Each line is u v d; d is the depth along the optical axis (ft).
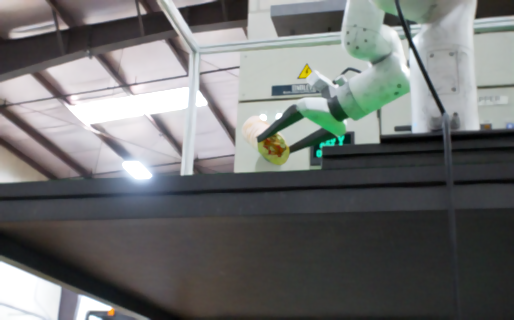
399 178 3.257
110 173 72.271
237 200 3.457
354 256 4.577
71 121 61.148
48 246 4.750
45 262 5.017
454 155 3.293
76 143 65.101
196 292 6.029
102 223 3.679
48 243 4.671
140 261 5.030
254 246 4.468
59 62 46.874
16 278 65.567
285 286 5.597
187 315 7.237
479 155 3.241
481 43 9.854
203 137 65.242
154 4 46.232
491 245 4.162
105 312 35.852
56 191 3.693
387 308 6.277
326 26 11.541
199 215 3.480
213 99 58.828
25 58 47.484
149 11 45.703
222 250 4.607
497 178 3.145
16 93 56.083
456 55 3.550
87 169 71.415
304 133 10.008
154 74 54.292
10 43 48.223
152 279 5.607
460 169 3.200
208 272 5.257
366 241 4.221
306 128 10.027
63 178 69.193
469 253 4.359
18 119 60.526
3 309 63.350
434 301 5.862
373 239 4.171
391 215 3.296
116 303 6.081
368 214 3.300
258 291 5.847
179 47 51.188
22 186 3.757
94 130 62.356
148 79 54.880
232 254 4.696
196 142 66.039
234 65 53.573
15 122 60.056
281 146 4.901
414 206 3.229
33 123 61.050
